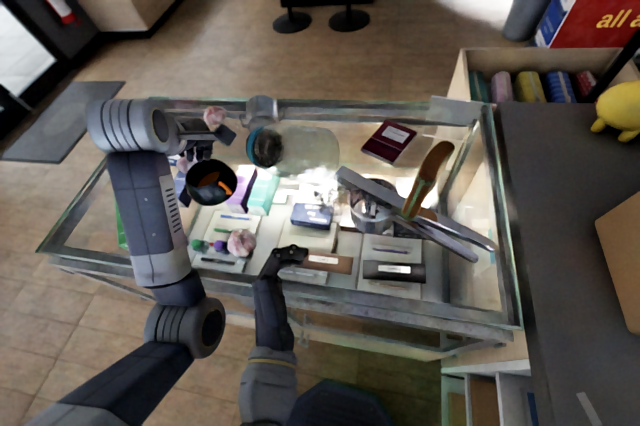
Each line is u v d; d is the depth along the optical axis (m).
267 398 0.289
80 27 2.904
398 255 0.980
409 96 2.101
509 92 1.058
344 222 0.822
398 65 2.307
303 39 2.682
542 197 0.568
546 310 0.464
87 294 1.582
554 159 0.610
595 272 0.485
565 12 1.753
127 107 0.312
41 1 2.569
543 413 0.415
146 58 2.851
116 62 2.881
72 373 1.375
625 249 0.456
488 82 1.198
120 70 2.790
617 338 0.433
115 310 1.514
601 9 0.594
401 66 2.296
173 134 0.390
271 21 2.935
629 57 0.651
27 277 1.687
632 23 0.605
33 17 2.525
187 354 0.387
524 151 0.630
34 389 1.358
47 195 2.020
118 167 0.326
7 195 2.069
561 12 1.777
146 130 0.316
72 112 2.506
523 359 0.545
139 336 1.428
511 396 0.636
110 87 2.642
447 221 0.446
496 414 0.779
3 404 1.339
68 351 1.432
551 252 0.511
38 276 1.681
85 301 1.562
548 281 0.486
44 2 2.544
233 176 0.650
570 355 0.429
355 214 0.521
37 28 2.568
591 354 0.427
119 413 0.283
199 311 0.404
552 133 0.647
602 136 0.626
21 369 1.413
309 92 2.265
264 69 2.504
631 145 0.605
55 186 2.057
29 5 2.489
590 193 0.560
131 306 1.515
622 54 0.648
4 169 2.224
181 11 3.315
